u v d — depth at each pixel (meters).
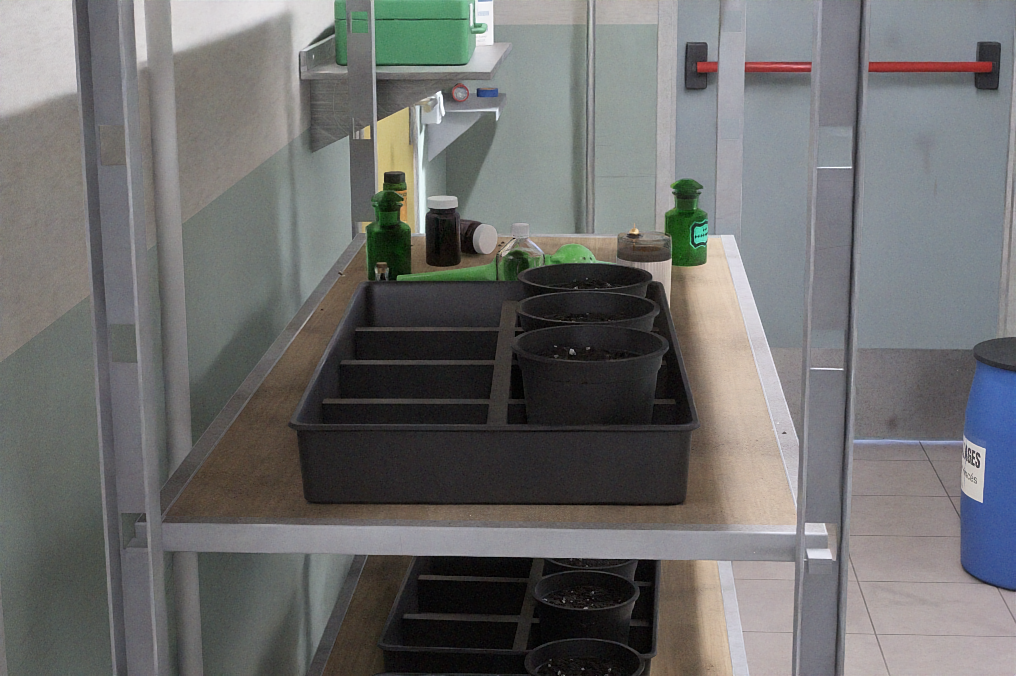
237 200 2.264
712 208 4.982
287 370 1.910
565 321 1.596
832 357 5.056
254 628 2.394
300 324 2.105
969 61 4.846
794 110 4.906
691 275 2.363
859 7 1.303
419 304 2.002
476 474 1.478
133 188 1.341
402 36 2.749
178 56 1.957
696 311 2.163
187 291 2.007
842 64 1.313
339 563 3.119
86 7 1.333
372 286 2.000
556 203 4.948
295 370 1.909
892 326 5.027
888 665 3.651
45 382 1.513
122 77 1.318
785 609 3.937
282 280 2.570
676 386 1.632
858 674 3.610
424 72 2.675
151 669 1.459
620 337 1.572
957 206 4.939
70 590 1.588
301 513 1.472
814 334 5.046
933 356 5.038
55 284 1.538
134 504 1.427
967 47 4.838
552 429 1.459
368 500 1.487
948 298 4.999
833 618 1.412
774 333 5.053
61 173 1.552
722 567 2.602
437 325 2.006
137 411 1.408
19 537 1.451
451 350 1.865
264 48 2.426
